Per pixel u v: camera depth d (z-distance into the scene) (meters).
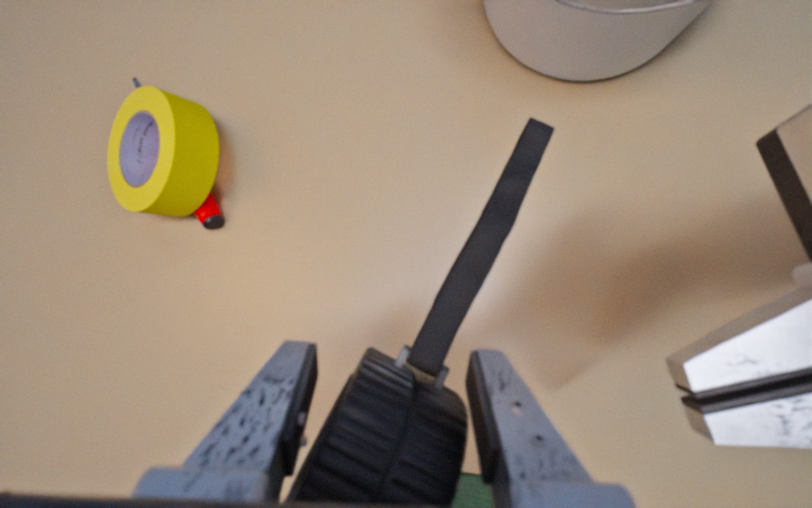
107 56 0.528
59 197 0.511
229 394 0.459
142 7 0.531
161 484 0.068
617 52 0.389
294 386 0.093
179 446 0.458
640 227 0.435
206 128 0.427
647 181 0.440
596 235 0.439
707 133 0.439
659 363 0.417
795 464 0.394
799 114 0.107
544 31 0.385
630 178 0.442
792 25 0.443
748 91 0.440
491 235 0.118
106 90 0.522
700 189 0.433
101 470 0.464
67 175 0.513
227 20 0.516
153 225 0.493
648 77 0.453
